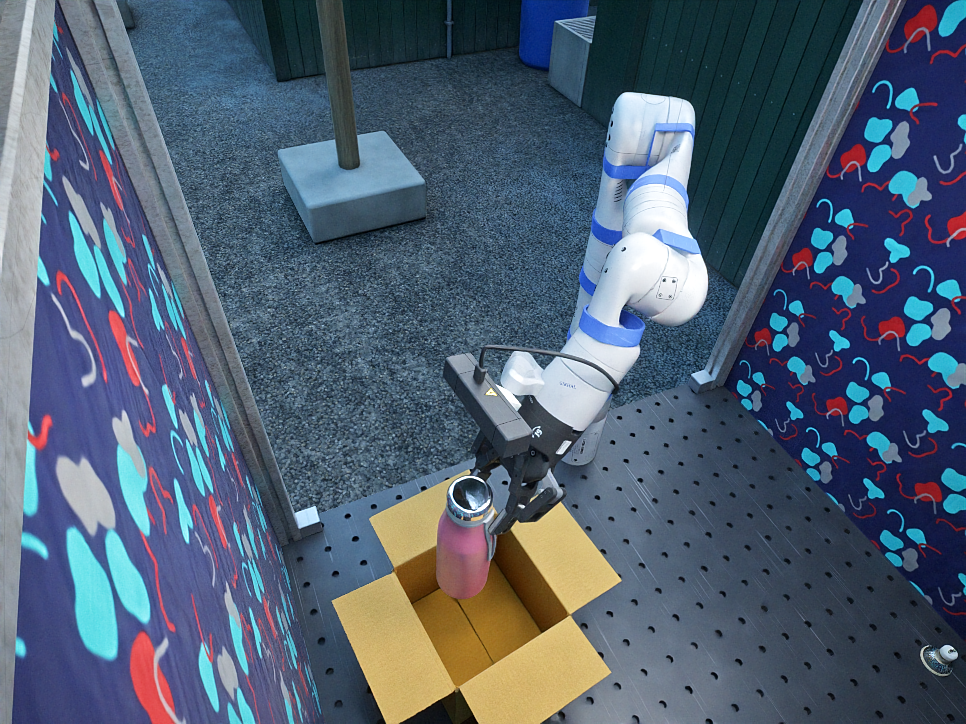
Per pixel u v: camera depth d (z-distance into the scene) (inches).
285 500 41.58
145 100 22.14
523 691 32.68
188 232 26.14
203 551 16.57
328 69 108.69
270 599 28.58
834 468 48.68
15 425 3.68
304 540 45.56
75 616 7.57
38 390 8.55
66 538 8.00
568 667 33.59
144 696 9.06
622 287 23.20
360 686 38.86
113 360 13.13
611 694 39.15
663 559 45.70
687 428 54.39
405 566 37.97
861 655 41.44
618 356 24.39
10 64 6.33
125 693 8.39
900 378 41.39
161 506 13.49
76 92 18.01
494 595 43.02
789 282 47.72
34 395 8.35
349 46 172.44
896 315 40.42
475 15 182.90
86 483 9.33
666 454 52.35
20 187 5.09
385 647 34.00
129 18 191.35
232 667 15.78
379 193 117.55
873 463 45.21
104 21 20.10
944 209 35.89
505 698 32.42
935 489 41.25
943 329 37.86
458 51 187.83
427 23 178.00
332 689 38.67
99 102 21.58
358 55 175.19
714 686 39.72
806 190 42.78
